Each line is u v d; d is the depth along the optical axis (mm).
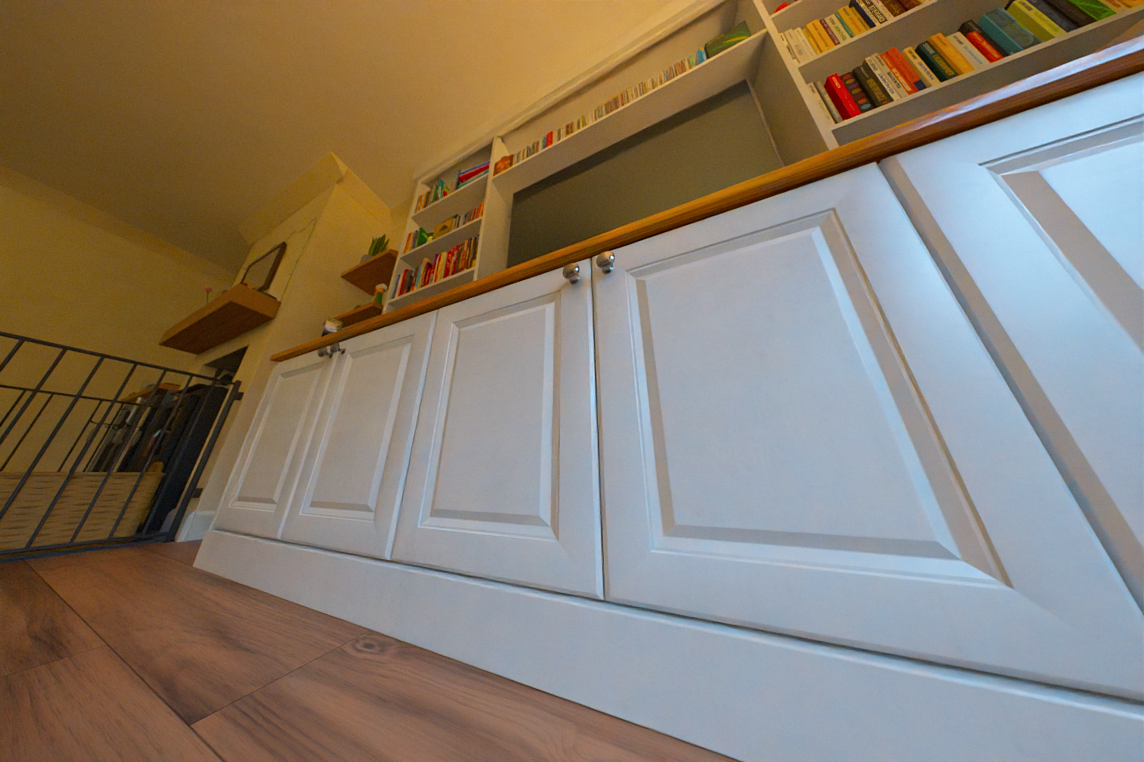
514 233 1256
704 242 411
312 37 1227
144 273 2229
